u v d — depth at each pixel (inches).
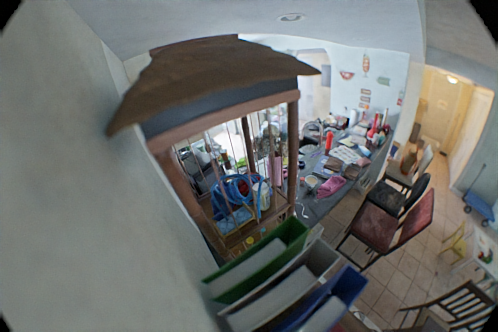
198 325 6.00
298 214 34.83
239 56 10.00
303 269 10.30
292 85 13.39
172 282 7.24
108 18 6.41
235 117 11.83
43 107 2.21
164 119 9.11
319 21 21.01
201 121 10.50
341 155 49.07
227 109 11.12
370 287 42.14
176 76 8.29
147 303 4.03
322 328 6.45
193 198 13.68
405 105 73.55
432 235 43.98
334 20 19.02
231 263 11.65
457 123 58.97
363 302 38.59
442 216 47.48
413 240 48.20
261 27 26.25
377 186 48.80
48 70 2.20
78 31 4.10
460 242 25.48
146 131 8.77
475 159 31.78
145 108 6.94
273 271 13.41
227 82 8.60
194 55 9.53
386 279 41.52
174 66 8.86
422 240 45.49
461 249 22.72
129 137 13.51
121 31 10.07
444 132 76.89
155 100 7.30
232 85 8.92
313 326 6.74
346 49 57.74
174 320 4.66
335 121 77.60
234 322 7.93
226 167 66.04
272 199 26.44
